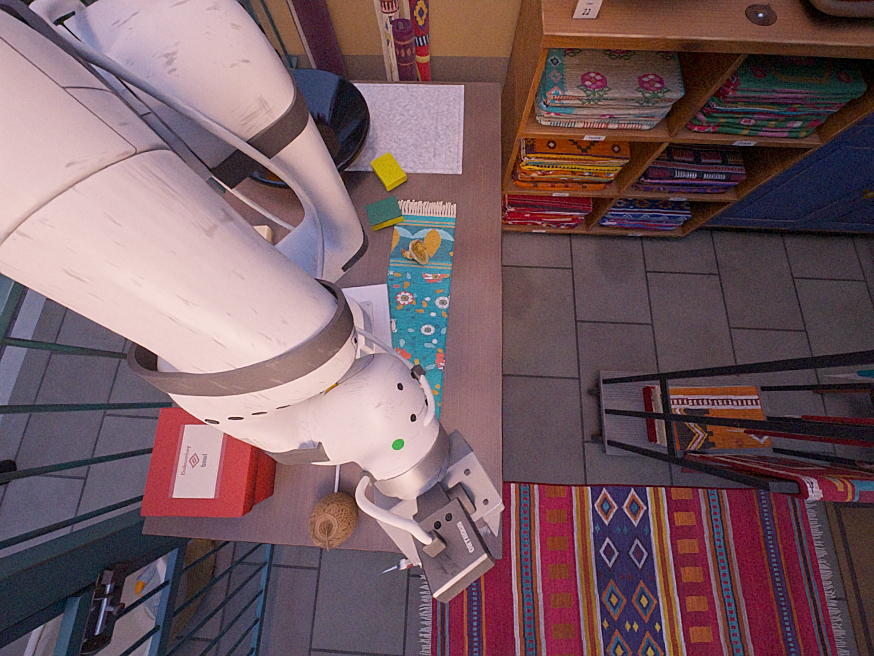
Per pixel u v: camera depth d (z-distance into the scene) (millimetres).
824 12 626
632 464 1266
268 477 526
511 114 1026
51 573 443
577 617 1136
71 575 469
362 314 522
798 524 1195
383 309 602
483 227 662
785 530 1191
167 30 136
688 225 1386
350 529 477
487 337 603
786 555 1170
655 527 1204
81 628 484
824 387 994
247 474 463
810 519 1202
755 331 1392
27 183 81
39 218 85
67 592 464
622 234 1437
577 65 828
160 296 107
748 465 683
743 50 658
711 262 1478
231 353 127
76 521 499
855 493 565
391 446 200
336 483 537
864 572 1148
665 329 1402
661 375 889
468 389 579
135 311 107
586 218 1431
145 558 616
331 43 976
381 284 616
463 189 686
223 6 147
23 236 86
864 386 896
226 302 119
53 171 84
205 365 129
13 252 88
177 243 106
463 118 735
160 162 106
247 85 162
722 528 1198
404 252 630
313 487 543
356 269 644
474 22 999
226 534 527
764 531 1192
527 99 814
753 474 753
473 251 649
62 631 470
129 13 131
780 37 637
